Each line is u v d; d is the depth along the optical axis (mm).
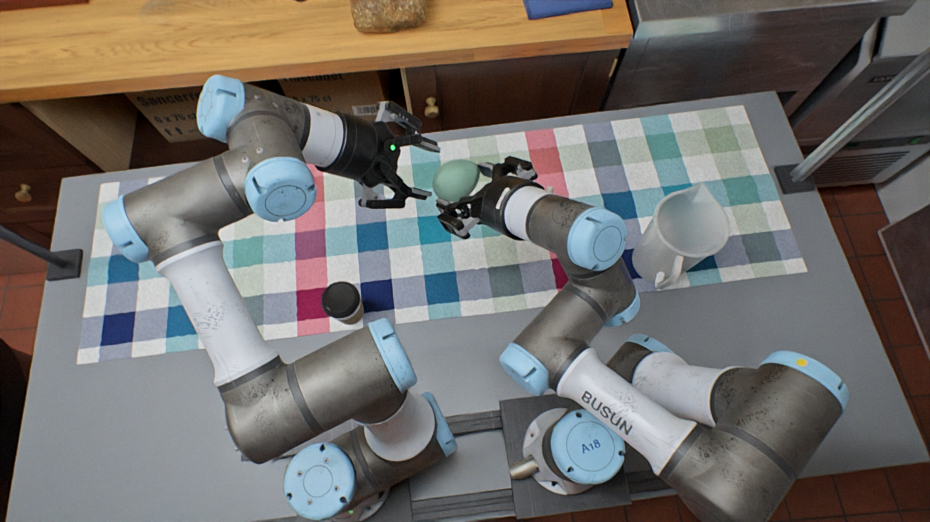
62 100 1177
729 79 1196
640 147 1087
